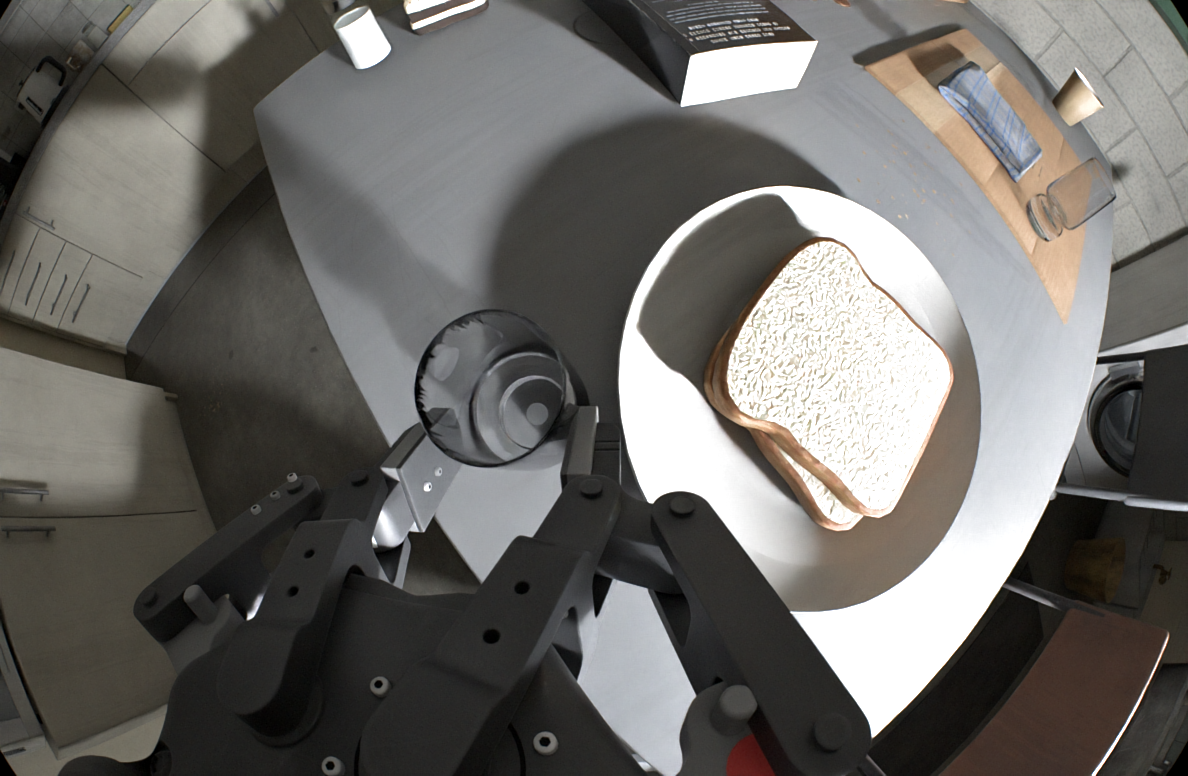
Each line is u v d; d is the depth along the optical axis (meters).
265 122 0.244
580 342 0.196
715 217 0.184
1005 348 0.187
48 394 0.382
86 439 0.494
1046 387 0.180
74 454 0.434
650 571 0.075
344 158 0.226
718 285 0.189
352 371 0.198
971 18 0.277
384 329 0.201
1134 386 0.403
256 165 1.087
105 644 0.290
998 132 0.208
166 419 0.861
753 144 0.215
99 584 0.361
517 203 0.211
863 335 0.159
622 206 0.209
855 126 0.218
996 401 0.182
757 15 0.183
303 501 0.078
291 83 0.253
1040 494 0.168
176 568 0.050
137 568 0.503
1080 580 0.634
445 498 0.186
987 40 0.265
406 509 0.095
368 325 0.202
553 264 0.204
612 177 0.212
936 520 0.155
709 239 0.185
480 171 0.216
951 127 0.216
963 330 0.169
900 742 0.700
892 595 0.167
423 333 0.200
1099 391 0.554
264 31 0.655
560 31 0.240
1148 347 0.338
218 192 1.029
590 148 0.217
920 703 0.724
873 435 0.150
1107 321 0.539
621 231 0.206
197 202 0.938
